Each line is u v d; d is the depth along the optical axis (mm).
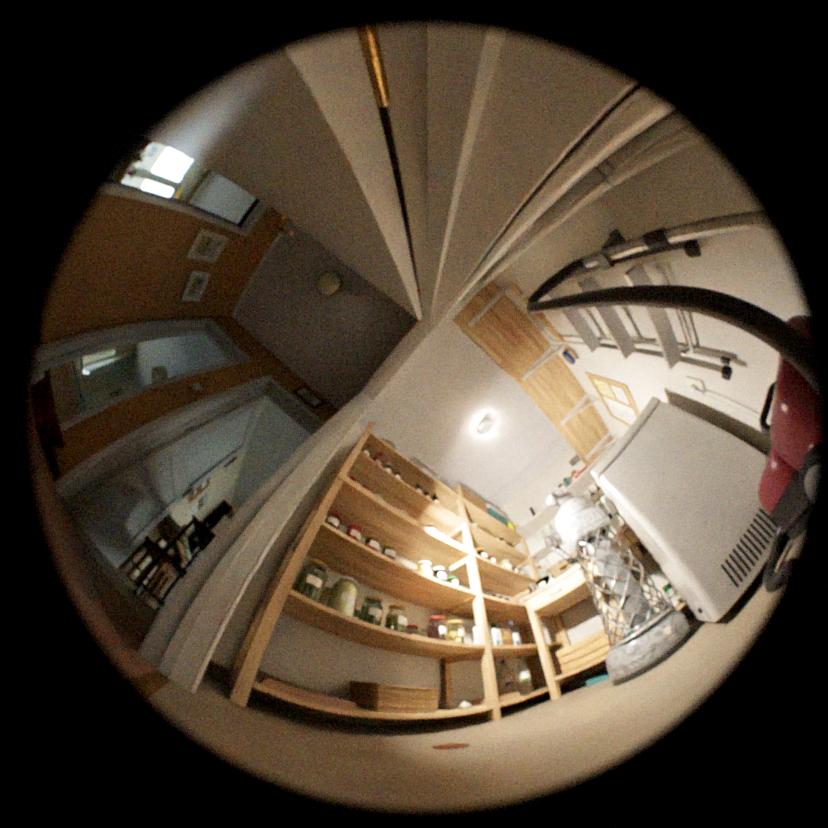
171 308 1024
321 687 391
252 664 218
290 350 2197
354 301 2034
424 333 1689
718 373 244
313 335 2147
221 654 255
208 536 959
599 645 569
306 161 96
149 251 437
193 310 1327
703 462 331
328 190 156
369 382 1829
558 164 53
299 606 541
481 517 2100
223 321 1780
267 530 502
